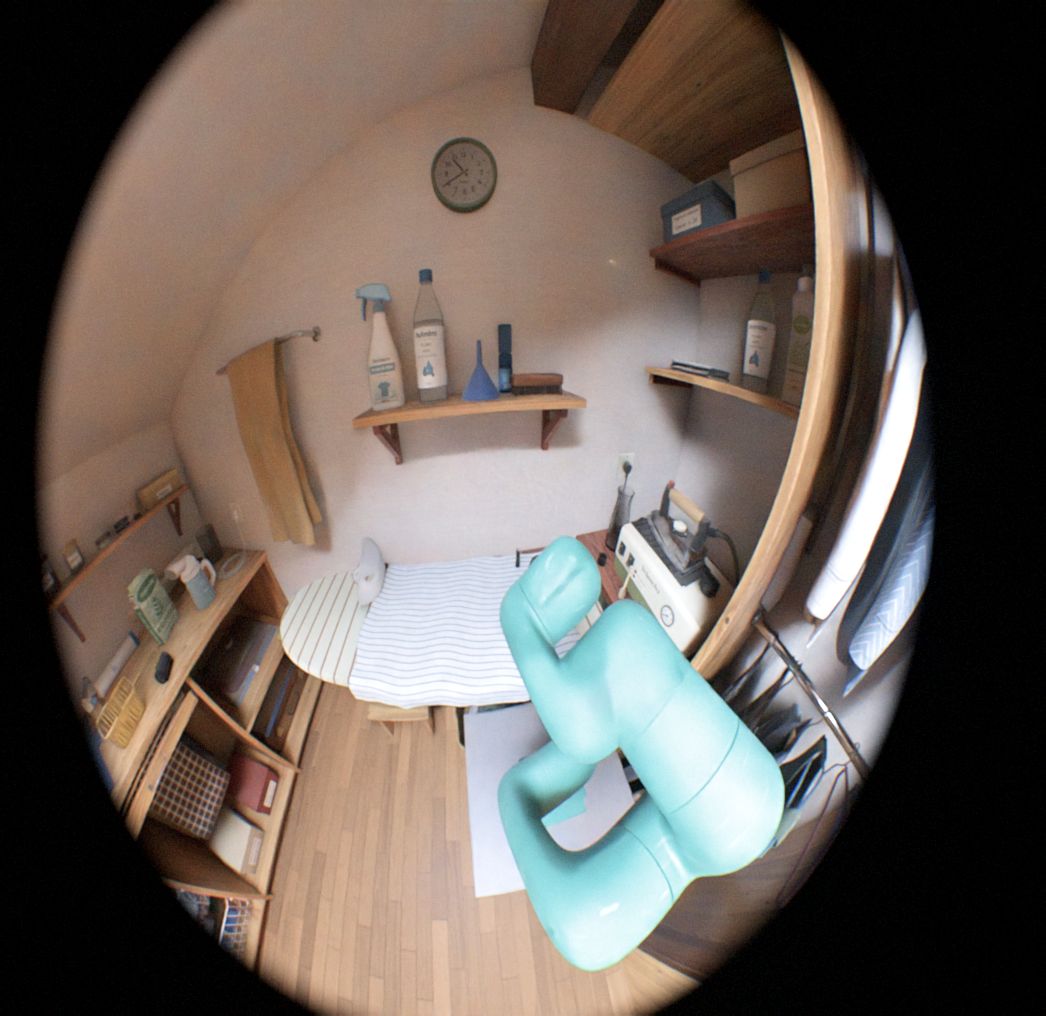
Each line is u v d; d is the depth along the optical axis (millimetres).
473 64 262
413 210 453
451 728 937
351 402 613
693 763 58
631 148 388
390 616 593
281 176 281
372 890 284
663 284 559
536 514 814
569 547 209
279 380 483
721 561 575
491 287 551
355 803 566
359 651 492
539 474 759
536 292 564
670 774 65
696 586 406
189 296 273
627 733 99
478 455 714
